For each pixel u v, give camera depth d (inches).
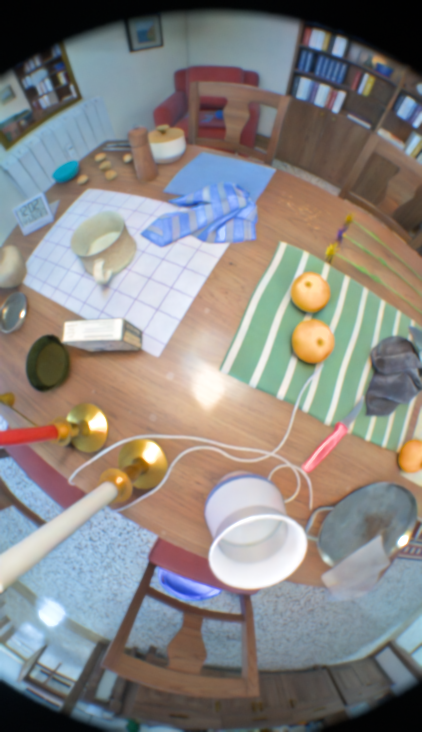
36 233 17.66
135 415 15.68
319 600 39.45
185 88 31.17
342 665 30.14
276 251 17.02
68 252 17.18
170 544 25.46
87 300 16.57
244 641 15.67
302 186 18.29
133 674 7.39
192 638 15.22
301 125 35.82
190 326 16.38
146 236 17.19
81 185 18.44
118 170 18.61
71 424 13.16
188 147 19.08
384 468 15.22
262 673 30.14
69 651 32.89
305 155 46.36
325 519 14.27
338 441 14.90
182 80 27.53
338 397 15.77
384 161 32.50
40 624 34.87
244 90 15.69
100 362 16.07
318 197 18.13
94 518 42.46
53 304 16.62
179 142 15.98
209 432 15.59
